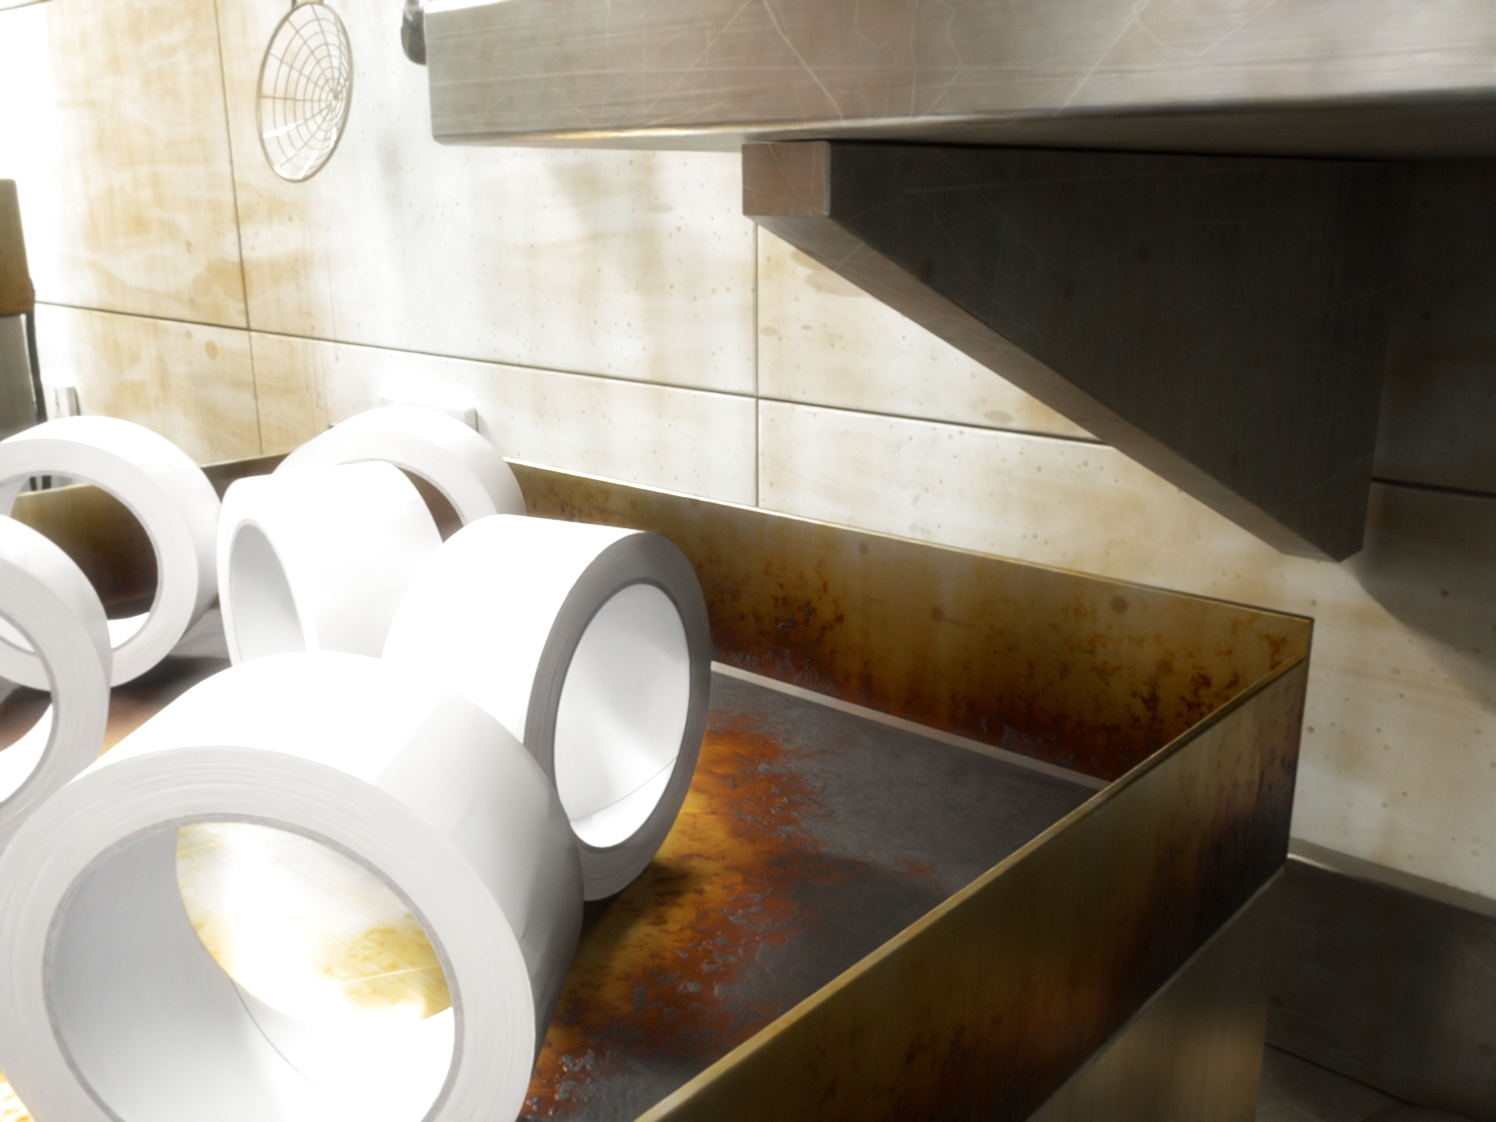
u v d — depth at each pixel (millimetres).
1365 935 586
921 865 410
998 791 459
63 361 1463
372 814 236
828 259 299
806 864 410
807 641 550
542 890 260
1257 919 422
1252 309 436
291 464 549
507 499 573
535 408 933
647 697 427
